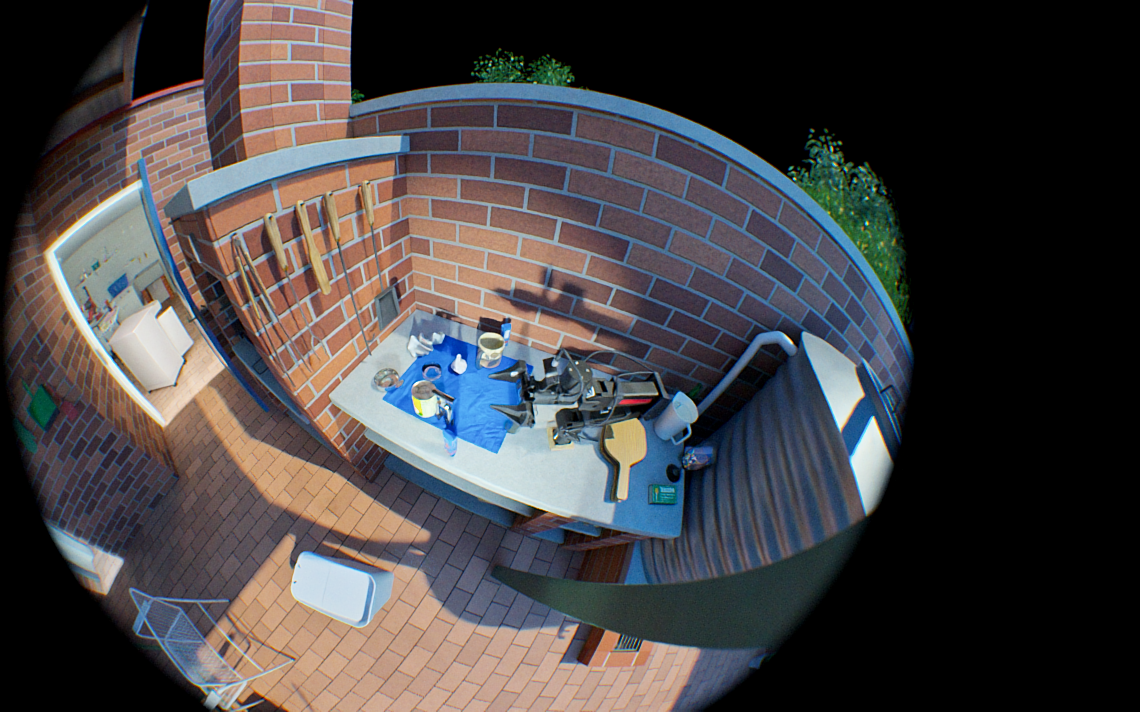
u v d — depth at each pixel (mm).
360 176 652
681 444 656
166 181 893
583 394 518
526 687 348
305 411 777
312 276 642
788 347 344
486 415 805
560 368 961
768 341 424
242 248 397
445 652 580
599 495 577
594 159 542
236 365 2003
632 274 682
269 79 383
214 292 943
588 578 789
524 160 636
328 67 517
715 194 401
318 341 738
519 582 547
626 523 494
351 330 869
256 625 447
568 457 682
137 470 648
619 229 626
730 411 692
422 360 984
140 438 791
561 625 665
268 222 430
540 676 402
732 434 489
